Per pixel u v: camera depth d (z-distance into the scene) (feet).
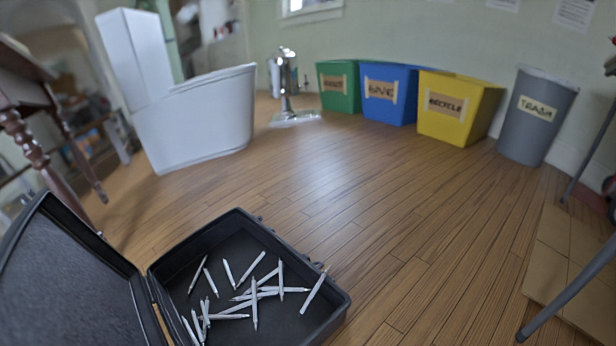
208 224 1.827
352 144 3.539
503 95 3.986
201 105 2.366
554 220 2.709
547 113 2.957
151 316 1.195
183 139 2.642
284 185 2.680
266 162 3.053
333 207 2.462
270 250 1.998
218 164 3.044
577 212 3.164
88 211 2.366
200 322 1.532
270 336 1.549
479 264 2.168
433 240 2.290
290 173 2.863
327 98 4.596
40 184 2.333
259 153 3.251
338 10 3.897
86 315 0.645
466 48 3.587
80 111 4.297
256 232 1.982
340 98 4.444
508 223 2.630
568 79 2.900
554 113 2.919
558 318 1.896
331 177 2.839
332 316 1.437
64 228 0.683
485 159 3.753
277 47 5.666
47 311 0.391
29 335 0.270
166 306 1.398
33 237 0.400
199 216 2.273
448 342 1.686
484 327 1.782
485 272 2.117
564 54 2.566
